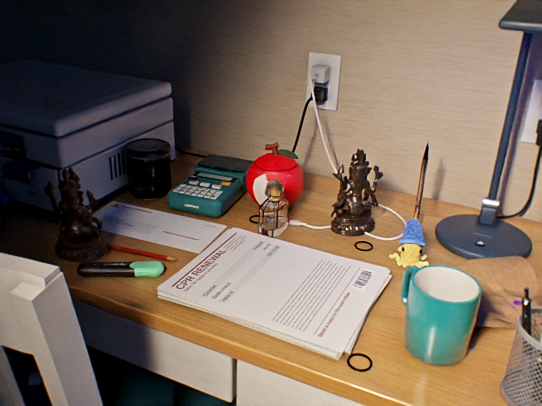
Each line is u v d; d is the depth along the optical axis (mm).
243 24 1208
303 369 686
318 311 770
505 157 976
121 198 1096
